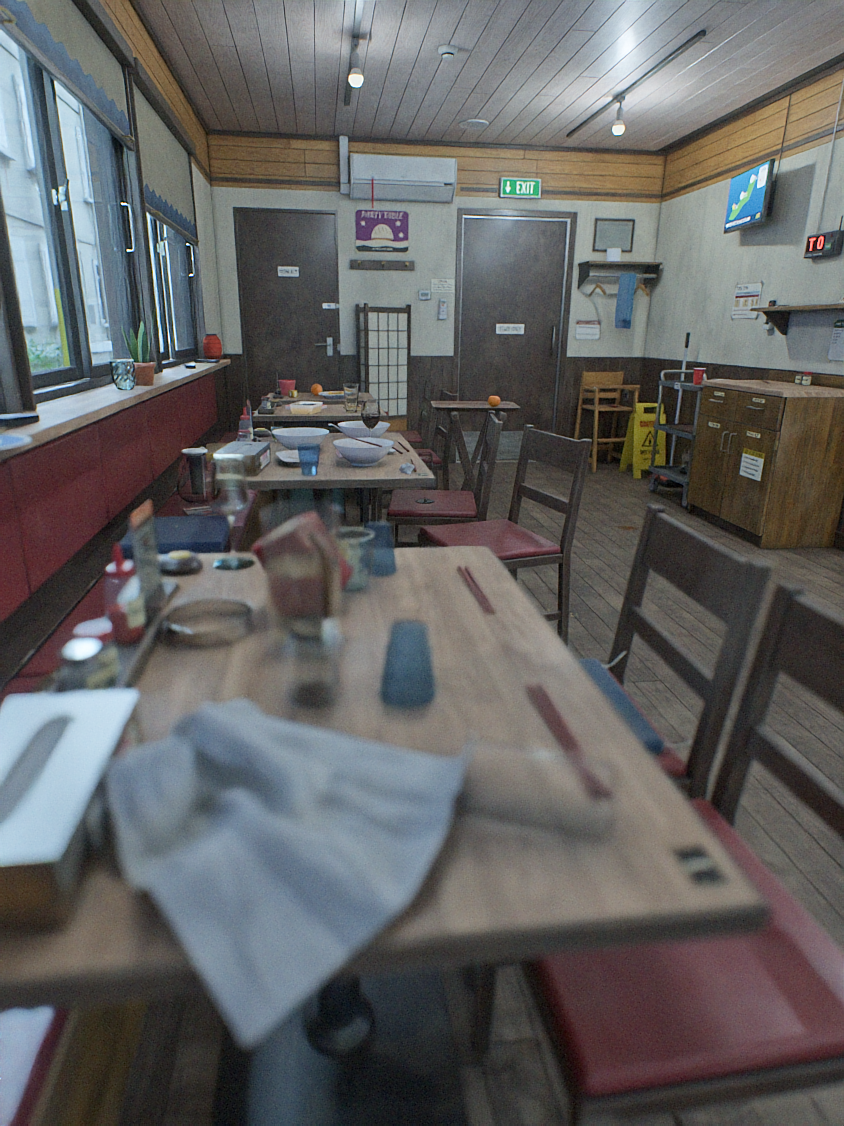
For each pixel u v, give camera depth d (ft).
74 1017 2.676
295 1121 3.482
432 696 2.913
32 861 1.703
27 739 2.186
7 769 2.042
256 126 16.808
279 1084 3.648
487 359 20.024
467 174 18.278
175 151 12.907
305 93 14.384
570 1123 2.414
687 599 10.386
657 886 1.935
